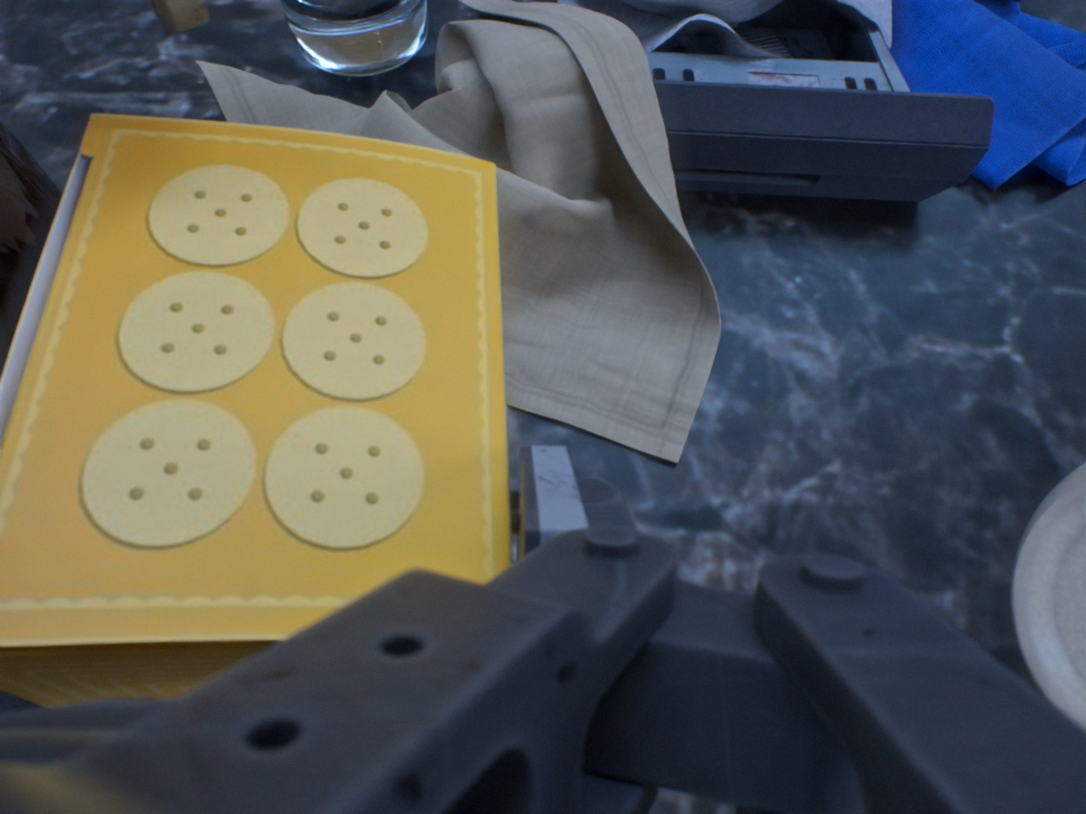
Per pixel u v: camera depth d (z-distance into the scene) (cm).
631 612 5.7
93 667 9.1
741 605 7.0
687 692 6.3
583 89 24.0
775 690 6.1
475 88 24.3
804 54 31.4
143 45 31.5
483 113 24.6
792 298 26.6
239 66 31.1
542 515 8.0
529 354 25.3
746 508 23.3
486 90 24.4
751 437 24.3
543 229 24.5
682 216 28.1
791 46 31.7
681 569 22.4
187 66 31.0
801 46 31.7
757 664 6.1
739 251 27.5
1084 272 27.4
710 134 25.8
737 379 25.2
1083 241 28.0
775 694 6.1
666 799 19.8
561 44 23.7
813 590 6.2
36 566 8.7
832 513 23.2
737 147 26.2
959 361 25.7
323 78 30.9
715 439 24.2
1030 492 23.7
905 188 27.6
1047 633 16.0
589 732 6.7
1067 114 28.3
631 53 24.3
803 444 24.2
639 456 23.9
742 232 27.9
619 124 24.0
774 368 25.4
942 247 27.7
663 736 6.5
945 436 24.4
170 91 30.4
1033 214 28.5
